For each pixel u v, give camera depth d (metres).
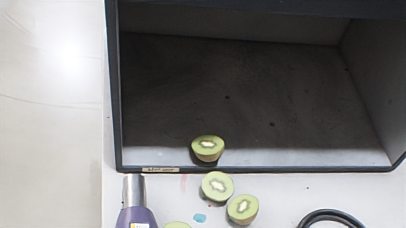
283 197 0.724
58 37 2.198
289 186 0.740
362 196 0.755
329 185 0.756
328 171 0.775
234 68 0.858
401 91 0.748
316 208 0.722
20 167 1.724
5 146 1.769
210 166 0.709
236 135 0.757
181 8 0.833
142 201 0.611
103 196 0.664
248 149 0.743
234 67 0.860
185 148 0.720
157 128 0.734
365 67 0.855
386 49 0.788
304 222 0.683
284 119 0.801
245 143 0.750
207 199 0.694
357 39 0.883
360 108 0.855
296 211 0.712
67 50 2.156
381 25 0.804
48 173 1.731
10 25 2.180
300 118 0.810
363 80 0.863
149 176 0.700
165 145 0.716
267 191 0.725
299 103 0.833
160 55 0.841
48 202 1.658
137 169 0.686
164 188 0.692
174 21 0.856
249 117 0.788
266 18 0.876
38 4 2.311
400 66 0.750
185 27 0.872
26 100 1.927
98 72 2.107
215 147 0.676
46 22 2.245
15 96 1.928
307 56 0.922
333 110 0.838
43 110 1.911
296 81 0.869
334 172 0.776
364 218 0.728
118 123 0.584
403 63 0.742
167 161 0.697
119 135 0.607
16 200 1.639
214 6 0.443
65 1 2.368
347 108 0.849
